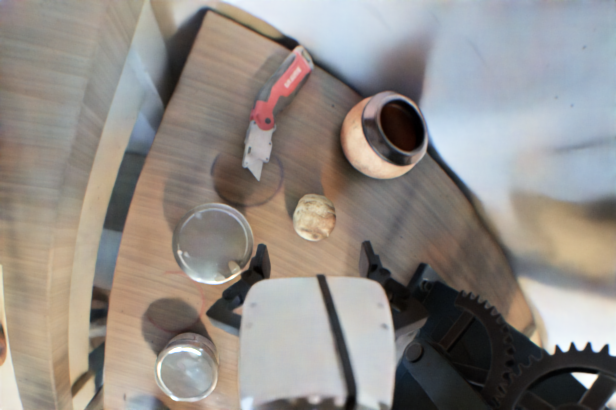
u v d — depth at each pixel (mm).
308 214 184
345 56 82
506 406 117
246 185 187
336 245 239
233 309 177
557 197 91
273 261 247
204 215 170
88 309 285
